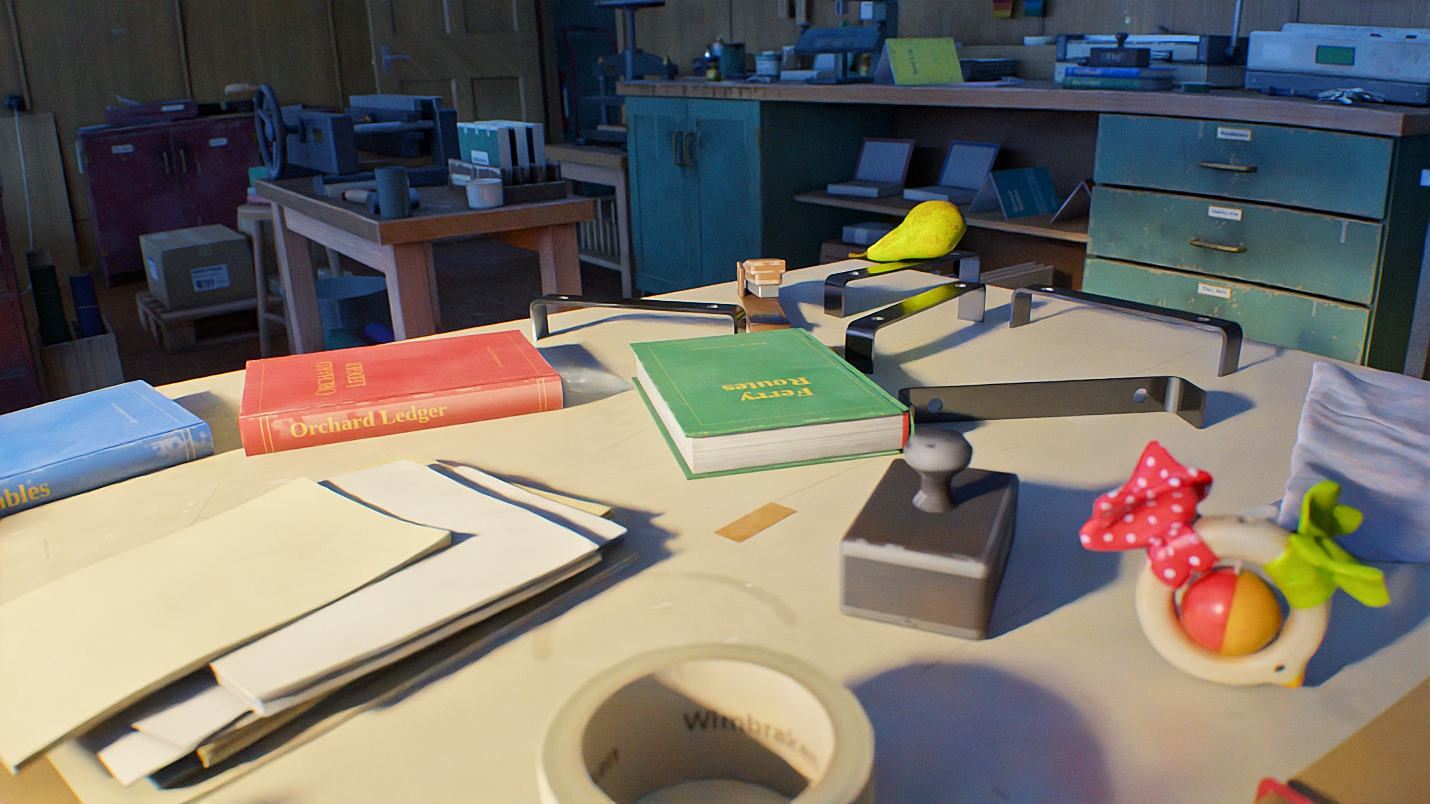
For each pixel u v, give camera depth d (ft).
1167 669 1.327
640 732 1.095
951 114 11.204
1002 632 1.421
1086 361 2.625
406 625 1.345
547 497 1.793
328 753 1.205
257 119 7.850
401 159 7.745
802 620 1.460
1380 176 6.003
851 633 1.425
